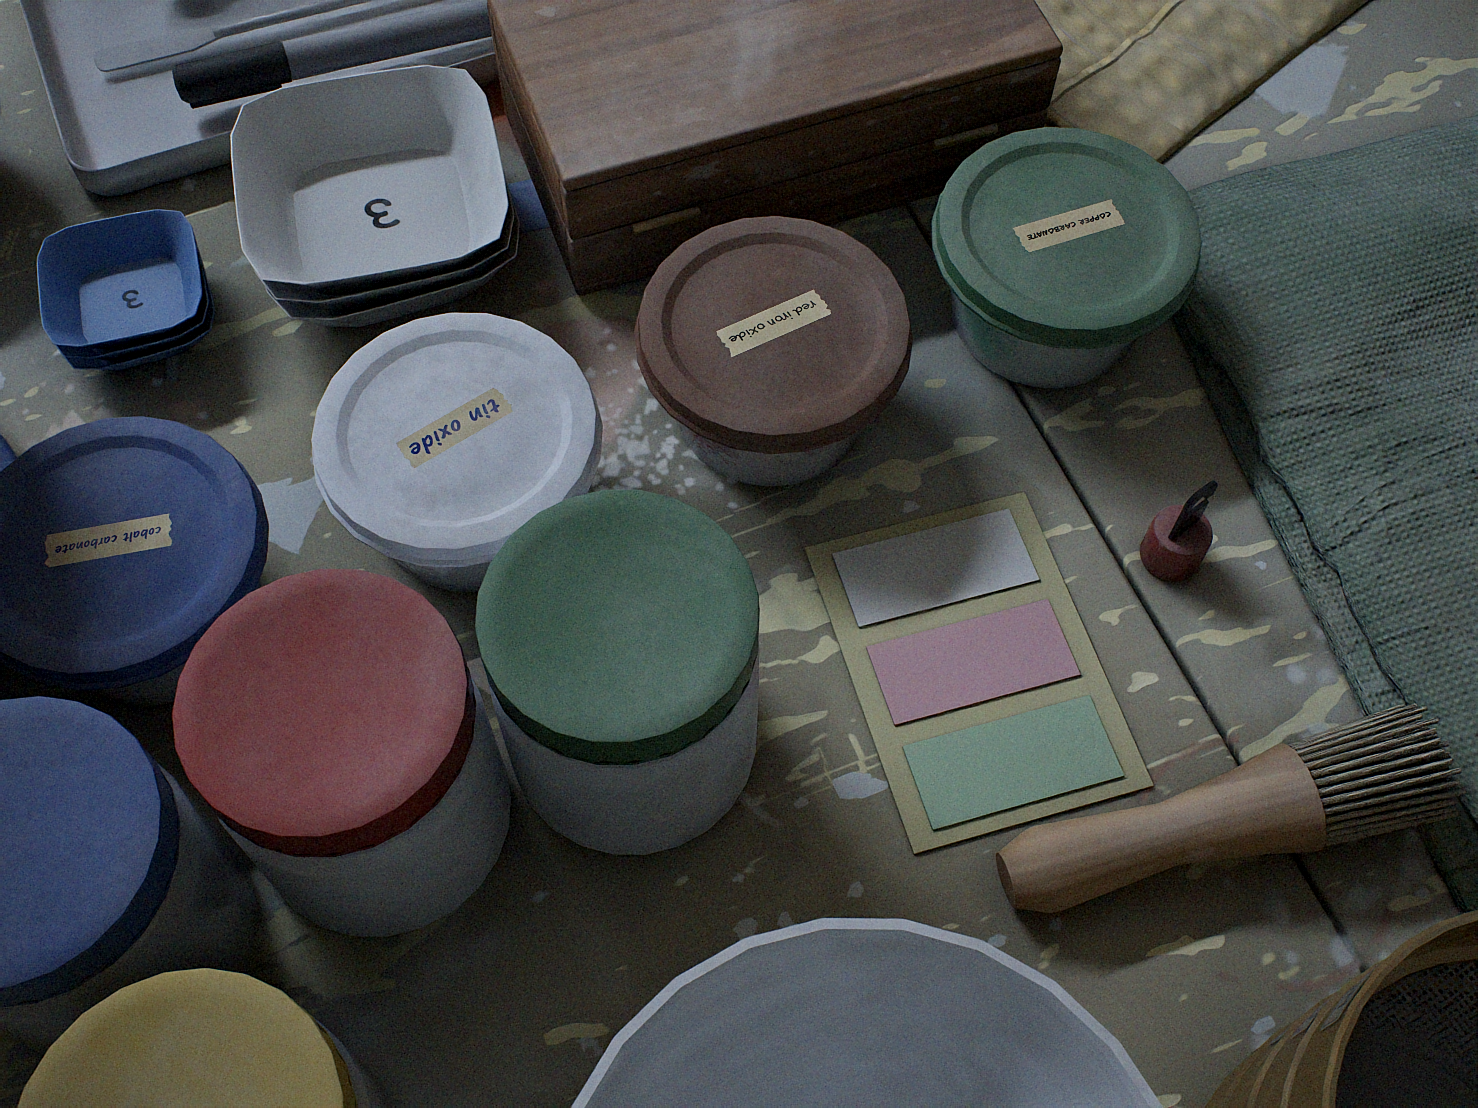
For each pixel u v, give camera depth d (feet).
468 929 1.460
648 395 1.748
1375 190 1.838
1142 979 1.441
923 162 1.823
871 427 1.729
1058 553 1.655
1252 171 1.888
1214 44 1.987
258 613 1.296
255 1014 1.141
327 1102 1.112
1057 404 1.745
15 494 1.502
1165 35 2.000
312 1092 1.115
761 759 1.542
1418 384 1.721
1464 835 1.499
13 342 1.777
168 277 1.772
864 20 1.751
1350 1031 1.038
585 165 1.649
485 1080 1.396
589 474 1.538
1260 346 1.725
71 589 1.455
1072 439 1.723
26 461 1.516
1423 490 1.652
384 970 1.442
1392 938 1.461
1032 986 0.753
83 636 1.434
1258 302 1.755
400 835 1.271
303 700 1.260
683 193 1.720
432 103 1.822
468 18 1.947
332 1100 1.112
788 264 1.645
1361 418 1.691
